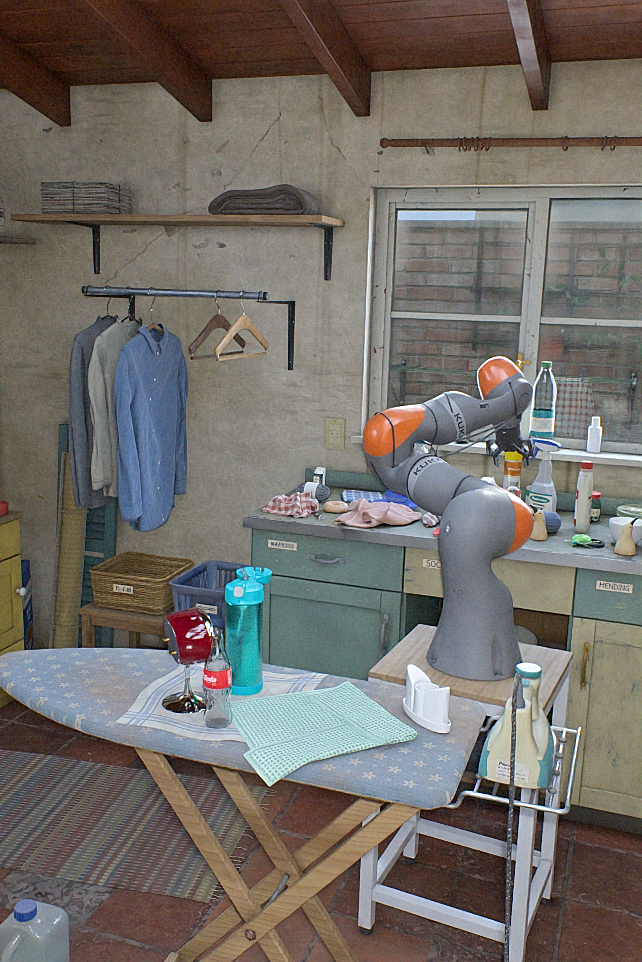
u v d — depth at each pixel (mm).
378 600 2953
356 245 3346
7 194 3789
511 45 2935
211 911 2482
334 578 2990
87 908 2480
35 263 3806
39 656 1911
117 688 1771
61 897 2520
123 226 3641
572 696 2800
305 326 3468
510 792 1419
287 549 3027
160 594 3498
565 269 4639
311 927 2428
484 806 3021
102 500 3432
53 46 3279
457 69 3119
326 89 3277
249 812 1861
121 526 3906
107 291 3367
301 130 3335
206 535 3777
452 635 2257
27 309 3860
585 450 3294
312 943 2373
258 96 3364
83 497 3309
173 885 2574
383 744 1575
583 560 2688
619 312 4595
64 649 1950
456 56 3043
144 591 3507
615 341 4578
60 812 2910
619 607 2703
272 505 3118
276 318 3500
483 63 3077
